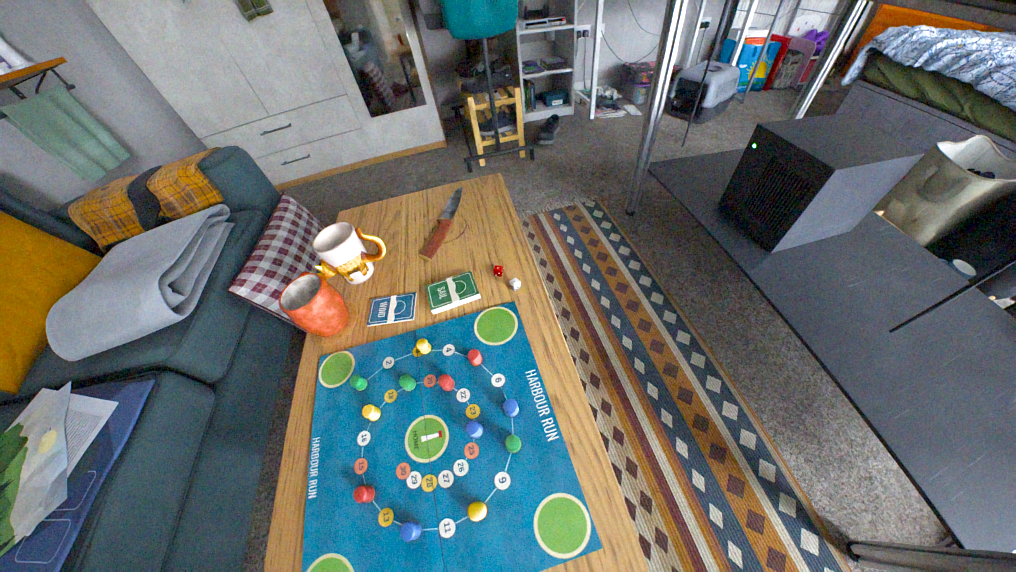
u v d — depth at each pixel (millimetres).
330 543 292
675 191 957
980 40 887
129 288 468
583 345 881
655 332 880
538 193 1400
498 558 276
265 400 693
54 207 769
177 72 1127
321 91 1381
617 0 1780
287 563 282
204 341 548
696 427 694
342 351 459
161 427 424
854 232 762
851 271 677
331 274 507
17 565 257
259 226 793
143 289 467
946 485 371
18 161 682
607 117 1904
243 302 679
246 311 687
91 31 913
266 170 1601
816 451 615
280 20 1115
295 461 356
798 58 1909
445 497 318
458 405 389
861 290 637
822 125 662
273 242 748
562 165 1545
